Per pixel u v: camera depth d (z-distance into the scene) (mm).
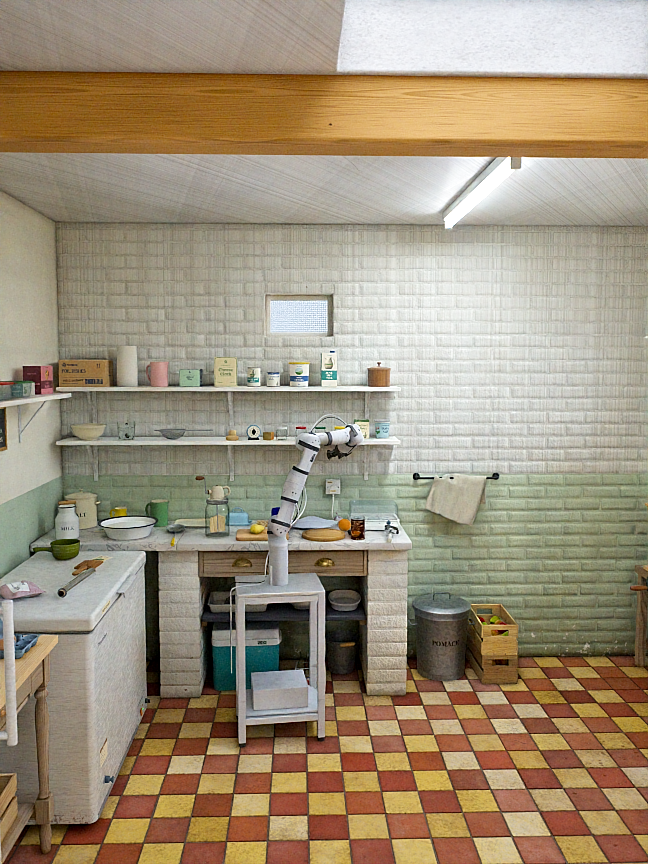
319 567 3898
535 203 3713
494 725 3659
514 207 3809
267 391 4338
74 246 4235
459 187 3378
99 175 3171
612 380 4392
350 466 4389
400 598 3935
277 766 3284
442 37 2043
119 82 2047
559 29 2050
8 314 3538
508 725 3659
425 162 2960
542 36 2051
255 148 2153
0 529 3438
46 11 1693
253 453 4365
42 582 3172
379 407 4364
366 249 4285
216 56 1940
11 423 3574
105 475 4352
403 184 3323
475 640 4251
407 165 3005
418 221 4187
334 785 3136
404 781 3167
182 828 2846
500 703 3896
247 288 4284
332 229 4273
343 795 3064
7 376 3525
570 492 4442
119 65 2000
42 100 2045
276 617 3970
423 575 4458
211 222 4225
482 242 4302
